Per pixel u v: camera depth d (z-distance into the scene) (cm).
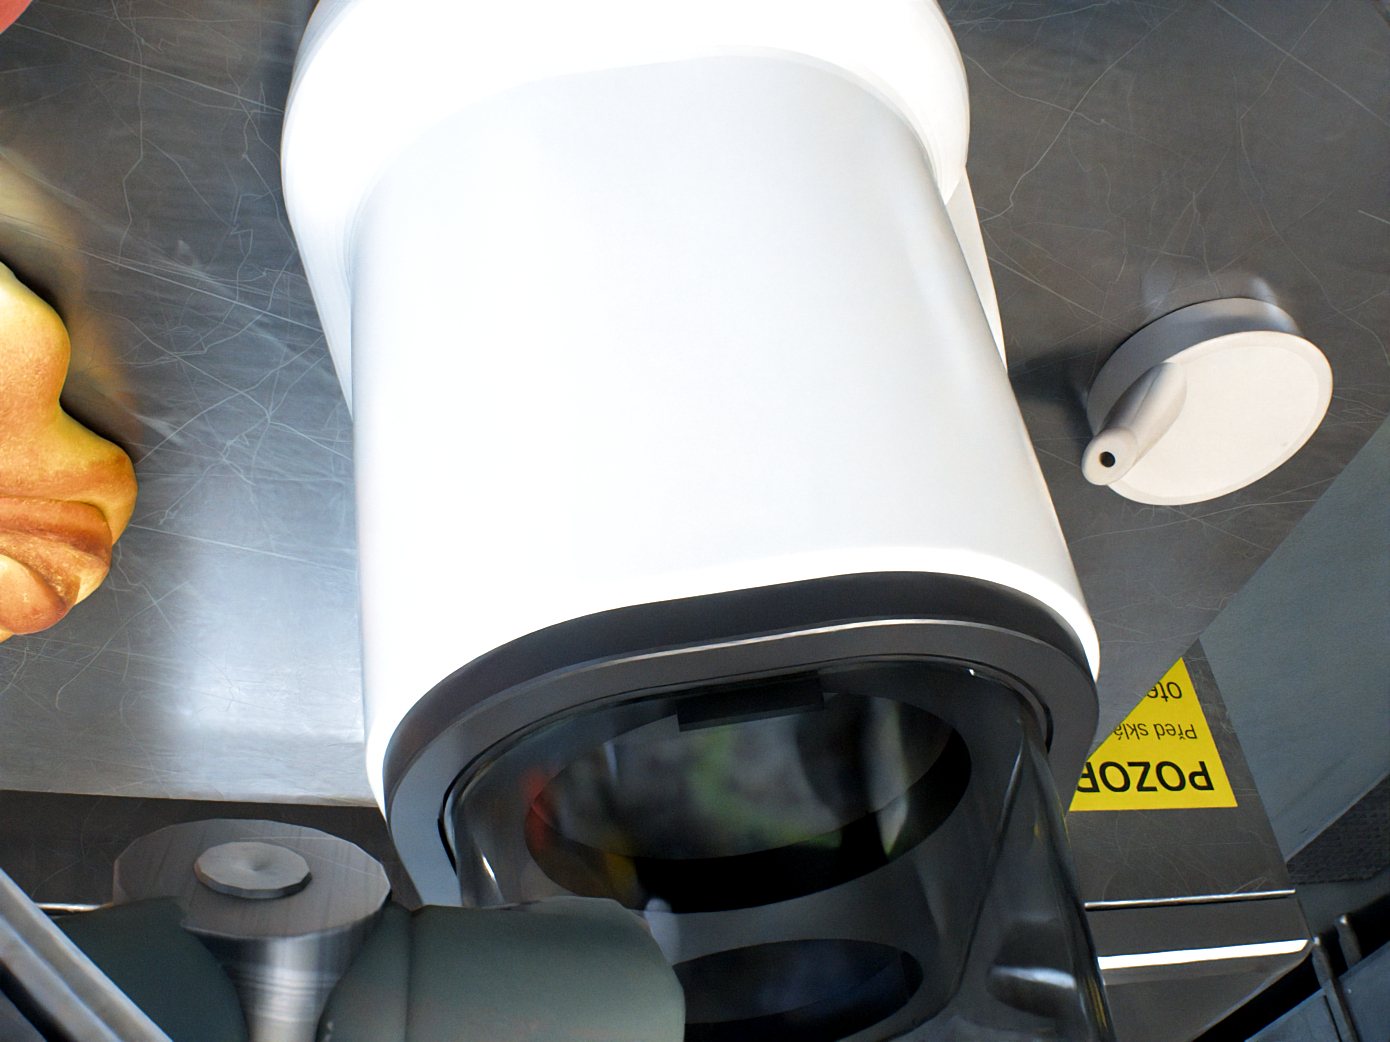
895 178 26.1
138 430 40.7
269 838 9.3
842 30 28.0
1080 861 75.6
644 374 22.0
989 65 35.5
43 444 36.8
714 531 20.2
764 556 19.9
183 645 48.8
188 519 43.9
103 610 46.7
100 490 39.2
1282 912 77.7
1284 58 36.4
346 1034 8.2
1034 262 41.0
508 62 26.8
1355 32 35.9
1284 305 43.8
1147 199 39.7
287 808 64.5
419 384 23.5
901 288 23.8
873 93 28.0
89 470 38.4
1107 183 39.0
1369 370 46.9
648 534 20.2
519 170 25.1
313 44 29.0
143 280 36.6
